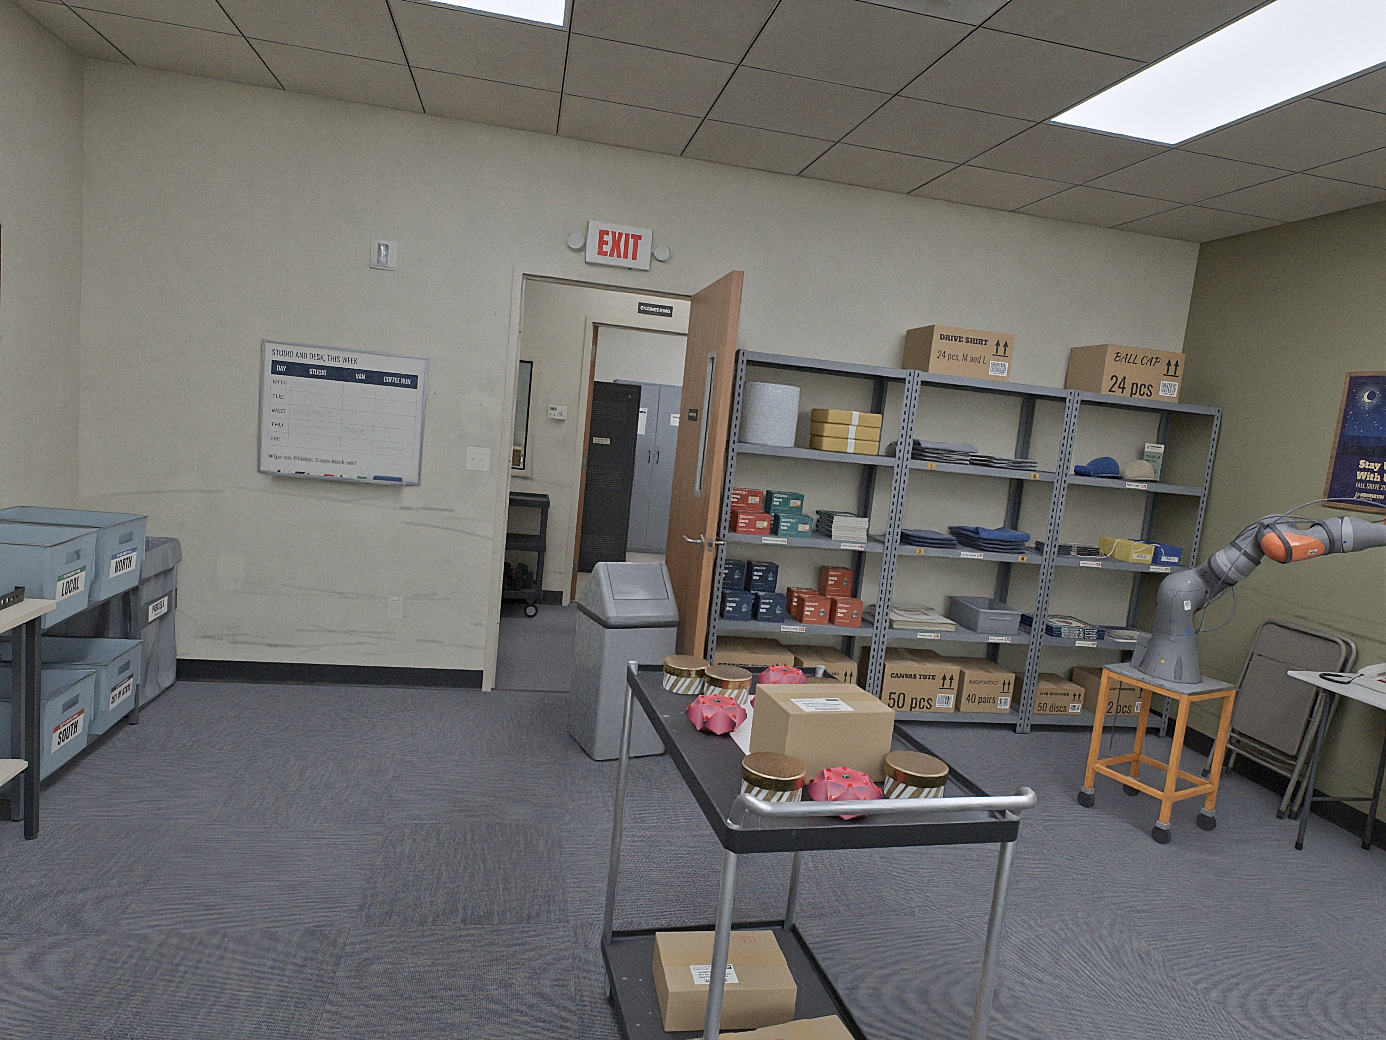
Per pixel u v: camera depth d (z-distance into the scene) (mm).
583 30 2950
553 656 5188
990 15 2562
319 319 4067
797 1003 2061
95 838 2727
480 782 3400
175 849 2711
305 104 3931
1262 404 4421
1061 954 2637
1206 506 4728
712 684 1972
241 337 4012
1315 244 4191
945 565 4884
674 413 9183
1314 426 4121
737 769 1616
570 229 4233
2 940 2215
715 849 3062
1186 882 3177
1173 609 3526
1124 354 4493
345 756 3510
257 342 4028
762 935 2150
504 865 2815
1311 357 4165
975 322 4717
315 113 3944
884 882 2955
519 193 4164
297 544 4186
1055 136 3483
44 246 3545
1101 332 4875
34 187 3443
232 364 4020
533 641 5466
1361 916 3059
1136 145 3492
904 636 4438
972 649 4992
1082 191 4168
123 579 3335
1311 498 4108
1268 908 3048
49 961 2157
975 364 4327
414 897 2587
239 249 3960
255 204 3947
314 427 4116
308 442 4120
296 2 2963
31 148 3403
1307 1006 2504
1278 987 2582
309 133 3951
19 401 3454
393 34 3149
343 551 4232
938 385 4698
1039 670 5099
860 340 4603
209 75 3798
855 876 2975
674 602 3796
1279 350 4345
